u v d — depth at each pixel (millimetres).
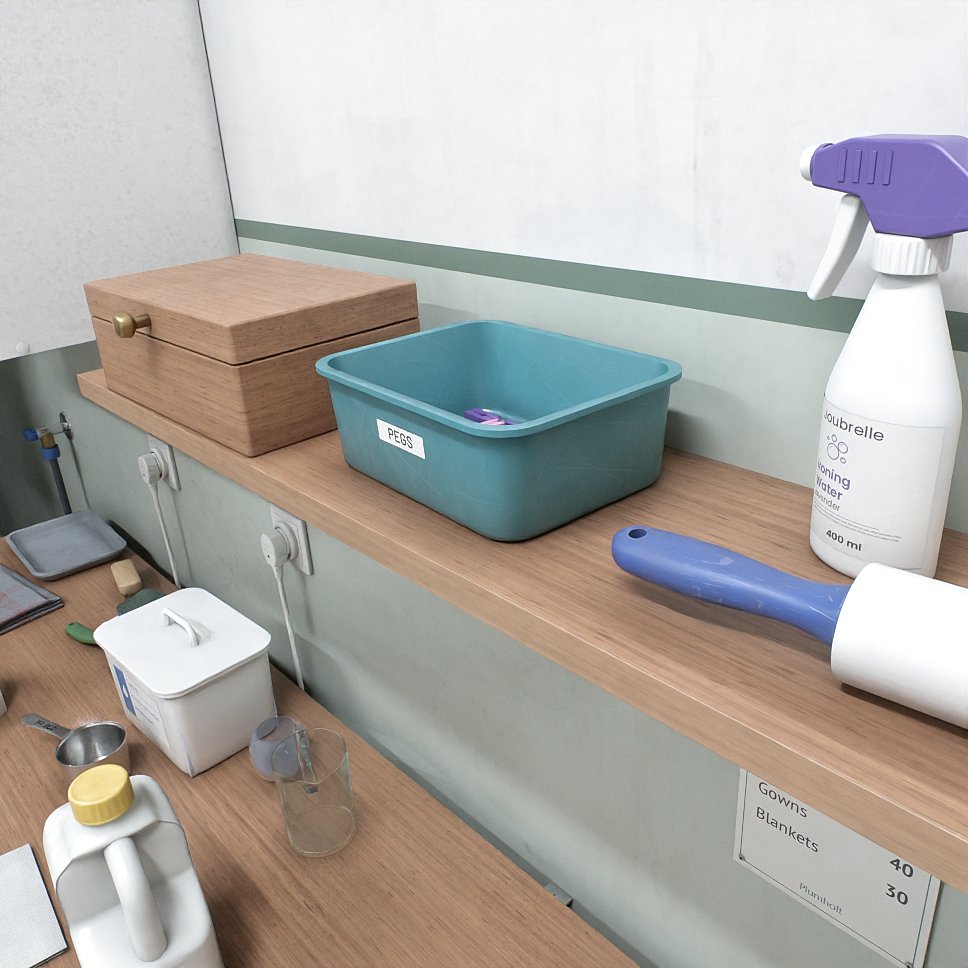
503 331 670
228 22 882
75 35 843
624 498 553
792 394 541
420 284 782
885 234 396
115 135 891
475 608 476
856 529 438
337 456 646
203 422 693
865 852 606
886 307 404
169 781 1065
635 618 430
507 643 858
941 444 404
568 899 915
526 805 927
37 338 893
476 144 676
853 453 427
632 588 456
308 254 906
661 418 545
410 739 1082
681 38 522
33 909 897
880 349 407
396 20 699
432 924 861
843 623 351
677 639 412
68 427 1778
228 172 977
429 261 763
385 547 529
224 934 865
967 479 478
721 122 520
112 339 782
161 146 923
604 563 481
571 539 508
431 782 1076
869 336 412
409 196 756
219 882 923
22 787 1070
